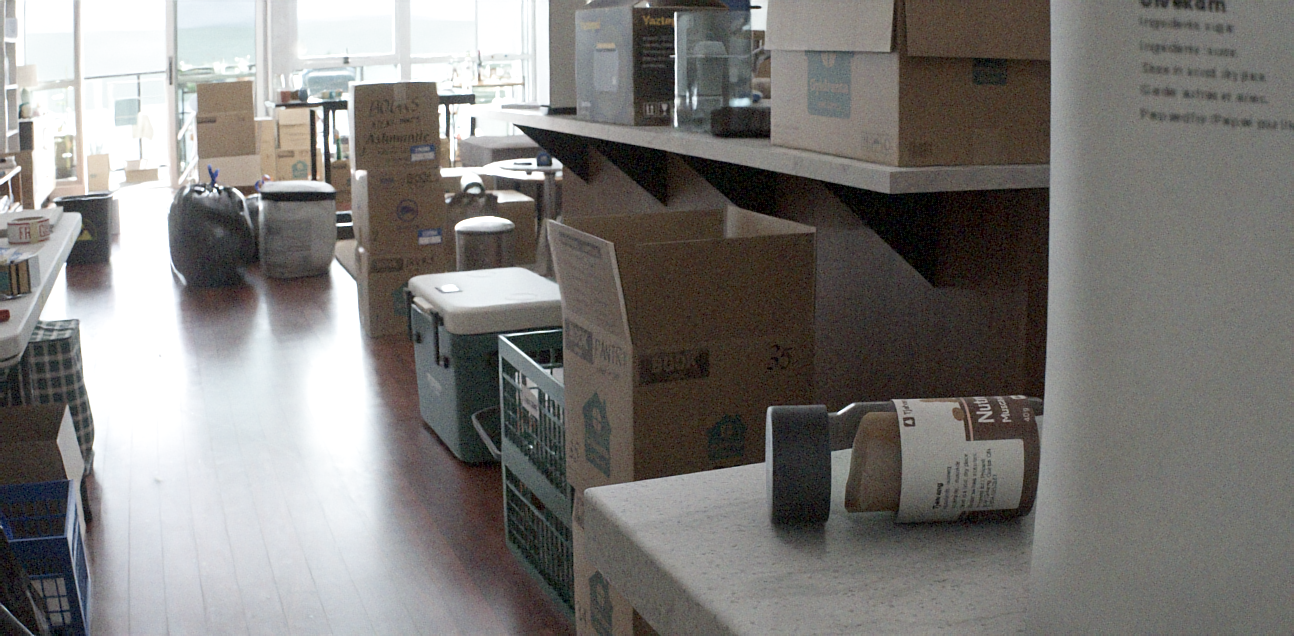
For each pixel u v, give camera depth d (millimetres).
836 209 2374
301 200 6014
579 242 2011
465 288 3483
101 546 2677
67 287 5945
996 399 431
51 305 5487
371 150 4728
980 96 1777
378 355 4533
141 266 6539
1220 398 274
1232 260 268
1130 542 287
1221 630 284
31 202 7469
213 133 8934
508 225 5168
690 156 2508
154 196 10061
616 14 2668
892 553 411
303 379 4195
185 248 5818
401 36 11065
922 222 2055
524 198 6363
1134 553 287
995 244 1921
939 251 2068
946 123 1764
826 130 1940
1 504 2390
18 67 9432
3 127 7623
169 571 2565
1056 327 311
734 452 2010
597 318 2026
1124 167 278
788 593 382
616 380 1981
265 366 4369
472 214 5829
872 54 1787
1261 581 280
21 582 1888
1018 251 1867
